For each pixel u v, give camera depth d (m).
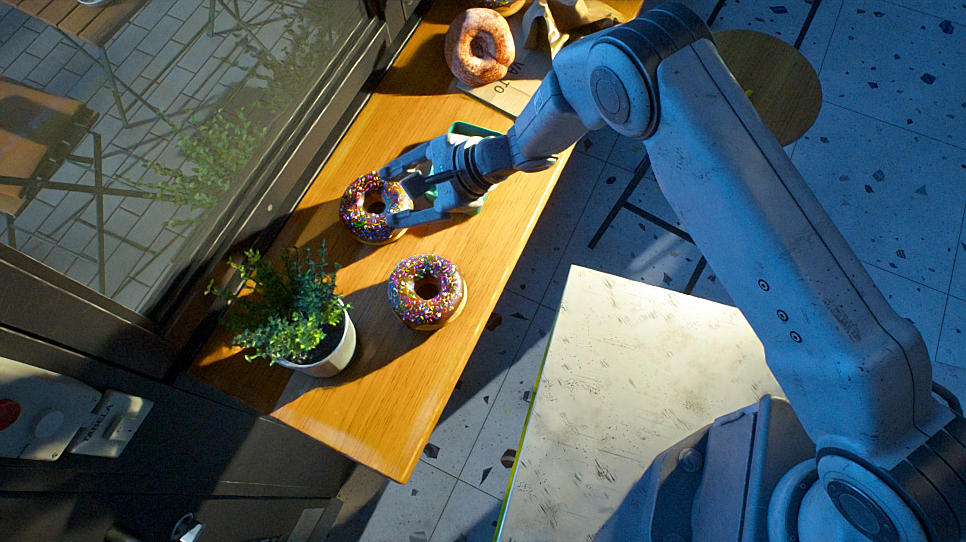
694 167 0.339
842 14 2.320
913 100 2.163
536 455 0.698
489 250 0.795
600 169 2.066
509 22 0.939
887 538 0.336
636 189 2.035
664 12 0.344
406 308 0.716
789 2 2.347
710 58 0.331
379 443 0.702
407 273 0.736
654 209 2.005
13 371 0.461
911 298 1.876
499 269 0.784
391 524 1.643
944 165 2.058
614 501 0.678
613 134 2.121
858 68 2.220
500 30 0.839
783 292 0.328
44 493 0.611
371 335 0.752
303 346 0.552
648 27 0.337
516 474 0.690
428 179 0.595
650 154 0.373
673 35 0.334
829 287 0.317
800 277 0.317
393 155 0.853
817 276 0.318
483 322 0.769
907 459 0.325
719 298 1.883
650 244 1.956
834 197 2.015
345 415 0.714
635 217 1.994
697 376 0.732
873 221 1.980
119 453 0.667
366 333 0.753
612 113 0.366
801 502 0.450
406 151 0.855
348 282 0.779
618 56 0.335
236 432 0.939
